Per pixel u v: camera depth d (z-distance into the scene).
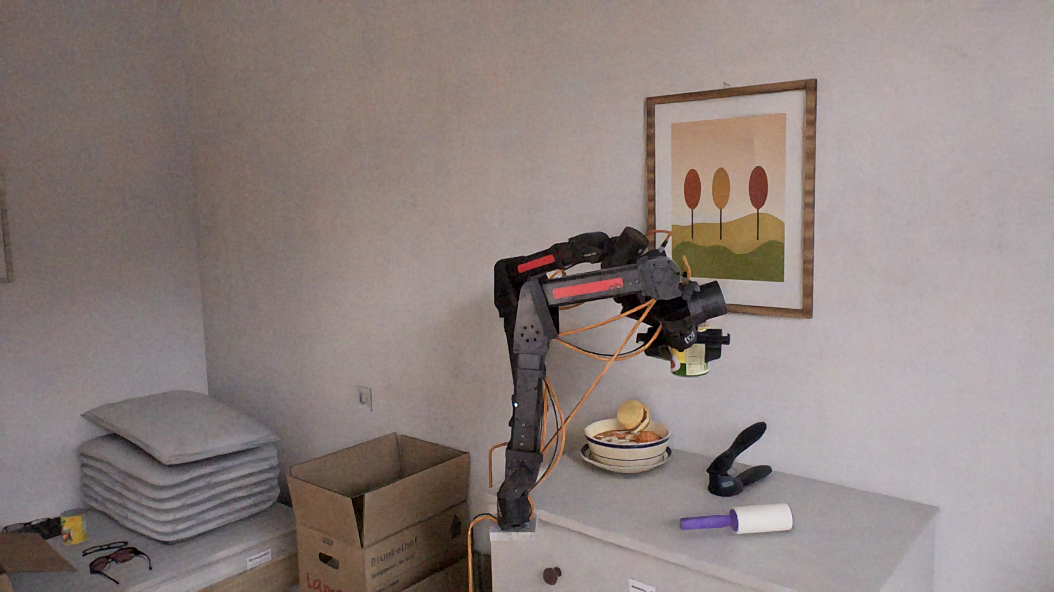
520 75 2.089
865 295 1.568
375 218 2.547
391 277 2.525
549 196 2.067
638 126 1.869
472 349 2.317
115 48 3.045
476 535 2.389
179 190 3.269
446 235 2.338
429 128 2.338
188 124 3.284
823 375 1.640
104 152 3.034
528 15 2.050
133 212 3.130
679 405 1.875
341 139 2.620
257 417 3.166
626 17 1.859
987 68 1.392
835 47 1.556
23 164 2.825
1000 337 1.422
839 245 1.591
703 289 1.329
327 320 2.781
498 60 2.134
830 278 1.610
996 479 1.450
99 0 2.991
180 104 3.253
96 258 3.032
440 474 2.230
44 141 2.872
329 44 2.609
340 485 2.353
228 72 3.038
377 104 2.482
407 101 2.389
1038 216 1.365
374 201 2.542
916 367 1.520
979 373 1.450
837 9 1.547
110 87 3.038
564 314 2.076
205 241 3.294
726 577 1.279
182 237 3.290
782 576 1.248
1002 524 1.451
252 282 3.084
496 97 2.152
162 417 2.669
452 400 2.397
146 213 3.170
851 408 1.609
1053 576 1.407
